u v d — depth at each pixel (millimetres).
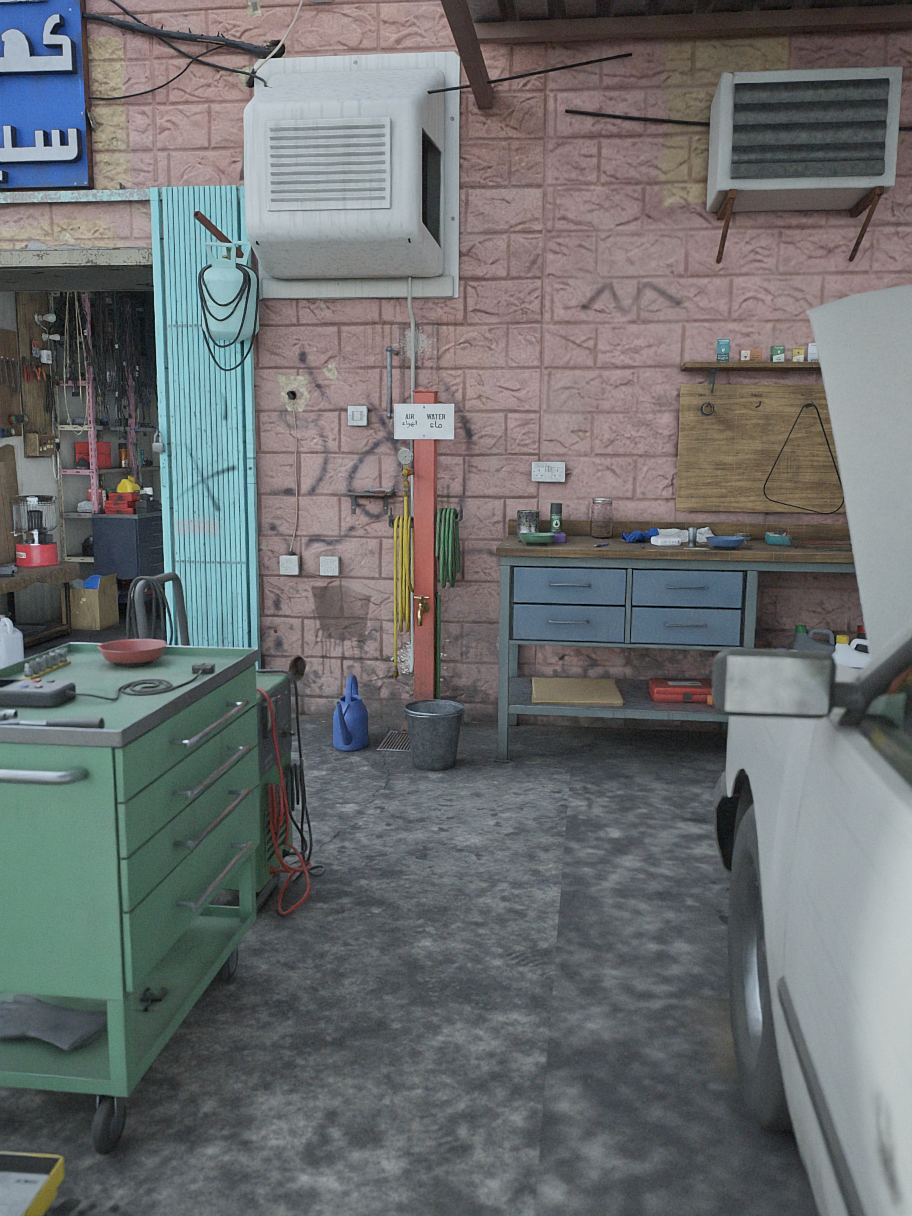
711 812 3710
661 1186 1831
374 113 4063
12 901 1833
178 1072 2158
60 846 1805
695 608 4116
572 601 4158
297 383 4765
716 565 4065
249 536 4804
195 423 4755
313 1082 2126
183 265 4649
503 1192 1814
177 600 2995
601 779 4071
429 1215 1759
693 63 4347
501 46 4432
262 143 4129
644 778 4085
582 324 4566
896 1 4161
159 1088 2103
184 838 2053
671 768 4214
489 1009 2404
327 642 4931
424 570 4615
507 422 4670
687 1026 2338
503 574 4174
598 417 4616
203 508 4816
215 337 4487
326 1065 2182
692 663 4731
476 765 4237
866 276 4390
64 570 6797
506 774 4126
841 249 4385
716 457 4530
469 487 4730
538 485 4698
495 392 4652
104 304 7497
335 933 2771
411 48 4477
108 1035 1851
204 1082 2122
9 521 7012
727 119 3993
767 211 4392
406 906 2932
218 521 4812
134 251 4757
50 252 4806
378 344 4688
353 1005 2418
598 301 4542
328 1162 1886
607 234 4495
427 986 2506
